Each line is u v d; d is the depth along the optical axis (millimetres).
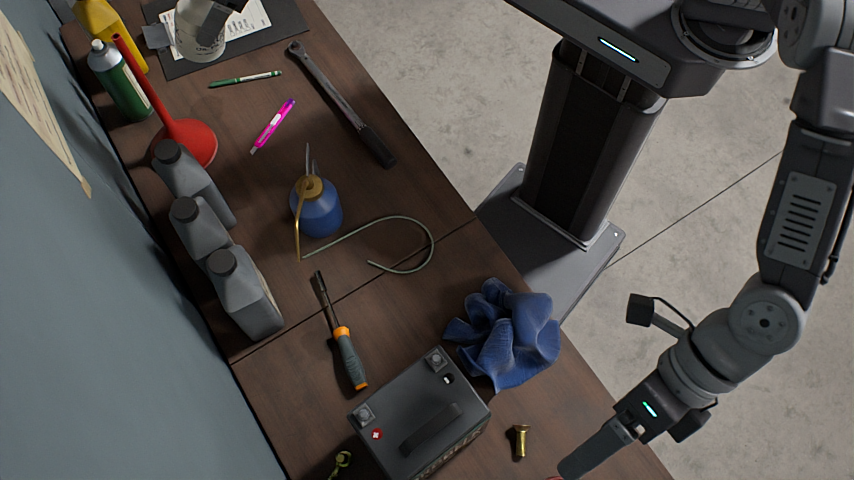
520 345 1129
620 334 2110
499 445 1112
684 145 2393
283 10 1496
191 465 608
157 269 1055
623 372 2061
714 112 2450
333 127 1372
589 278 1928
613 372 2061
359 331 1194
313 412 1137
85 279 619
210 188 1143
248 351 1181
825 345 2086
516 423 1126
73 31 1485
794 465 1935
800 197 548
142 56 1407
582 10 909
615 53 925
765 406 2012
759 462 1943
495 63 2550
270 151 1349
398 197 1304
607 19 891
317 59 1443
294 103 1395
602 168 1614
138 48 1461
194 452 645
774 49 864
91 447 409
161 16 1492
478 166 2366
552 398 1143
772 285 580
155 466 509
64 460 359
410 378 990
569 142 1625
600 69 1367
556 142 1662
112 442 450
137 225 1111
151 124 1378
